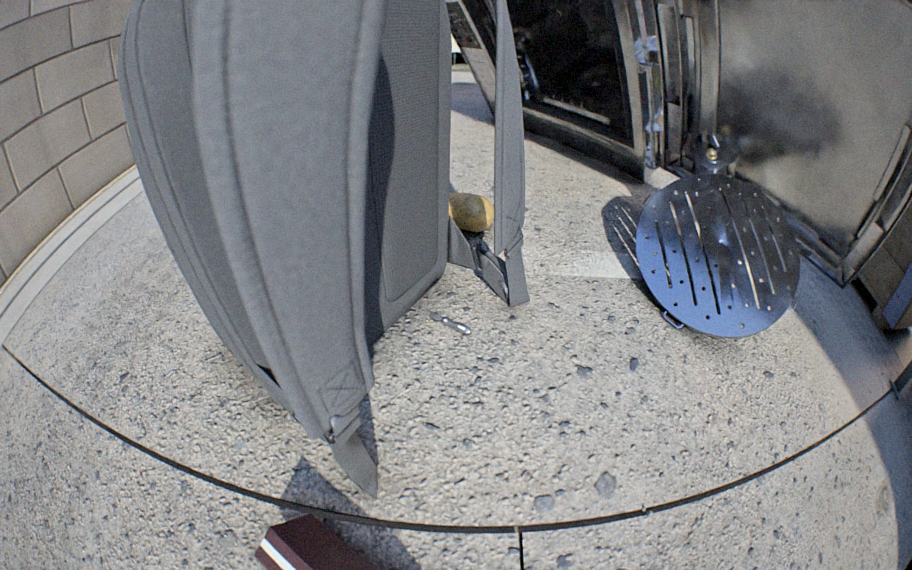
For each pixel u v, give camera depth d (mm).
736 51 325
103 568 119
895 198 151
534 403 338
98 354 339
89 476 198
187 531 197
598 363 374
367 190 295
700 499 230
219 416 306
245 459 273
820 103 235
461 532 242
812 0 134
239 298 220
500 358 386
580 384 353
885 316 300
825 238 360
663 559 185
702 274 413
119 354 348
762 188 466
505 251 383
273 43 83
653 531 210
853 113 181
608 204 693
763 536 160
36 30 315
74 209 756
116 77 816
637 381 349
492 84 1038
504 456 292
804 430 239
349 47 101
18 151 432
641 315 433
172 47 117
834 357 312
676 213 477
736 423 281
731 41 319
